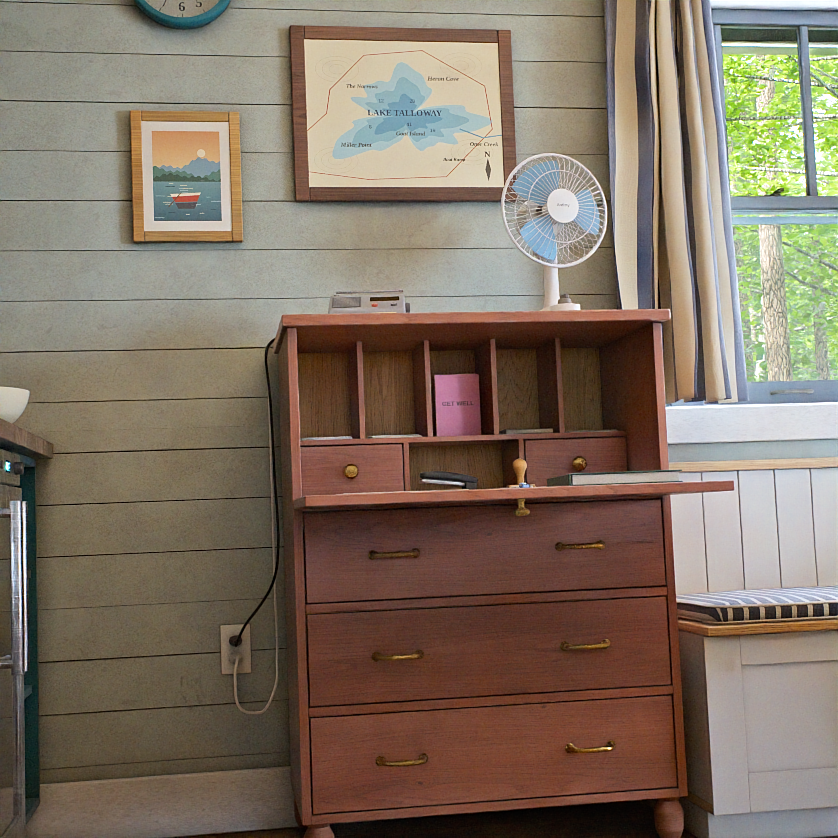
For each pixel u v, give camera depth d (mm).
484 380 3060
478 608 2708
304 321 2671
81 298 3069
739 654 2727
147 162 3101
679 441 3250
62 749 2976
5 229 3055
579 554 2751
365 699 2655
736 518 3228
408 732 2663
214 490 3079
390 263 3193
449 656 2689
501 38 3262
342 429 3103
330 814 2625
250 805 3011
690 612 2854
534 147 3277
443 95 3230
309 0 3217
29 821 2933
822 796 2730
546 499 2699
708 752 2710
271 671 3064
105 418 3053
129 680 3012
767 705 2736
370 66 3207
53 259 3066
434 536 2706
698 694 2757
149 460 3061
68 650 2996
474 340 2999
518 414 3174
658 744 2743
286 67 3193
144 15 3149
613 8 3256
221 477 3084
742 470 3243
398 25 3247
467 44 3251
